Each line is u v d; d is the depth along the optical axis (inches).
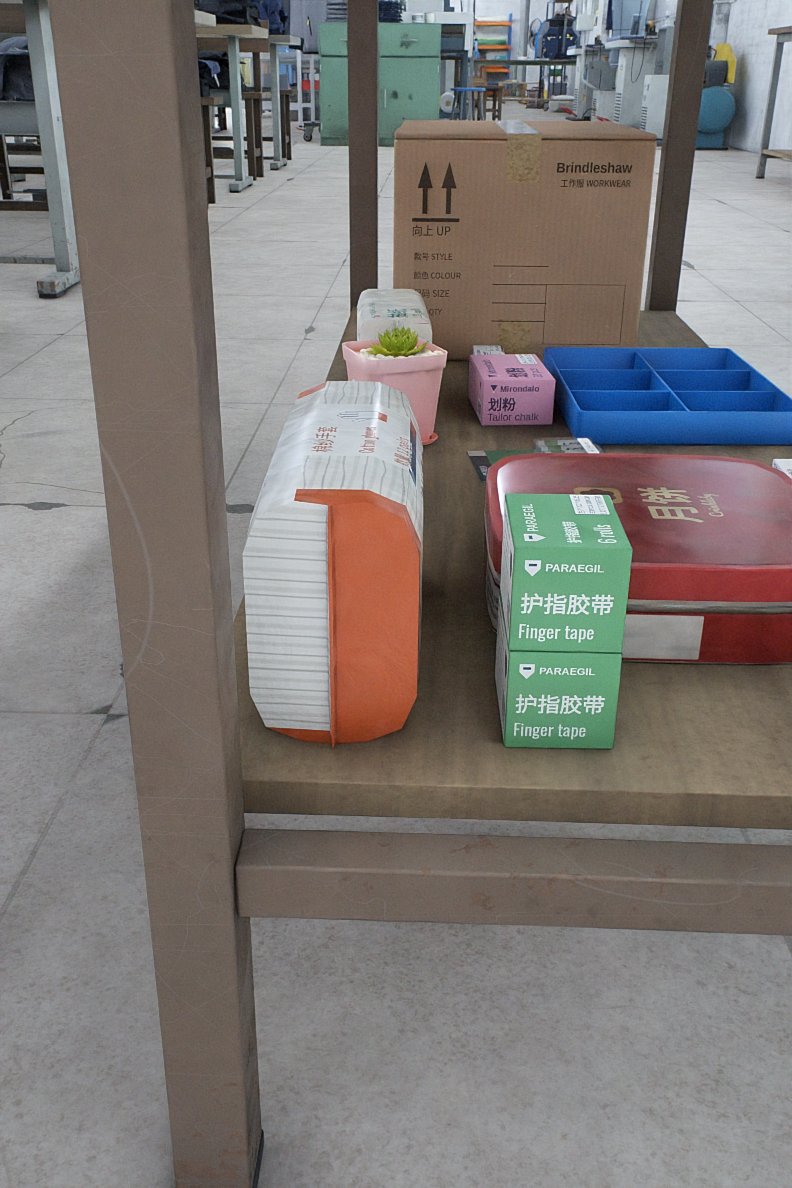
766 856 20.52
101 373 16.22
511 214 50.00
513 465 30.99
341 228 175.32
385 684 21.84
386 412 26.04
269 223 180.30
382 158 323.23
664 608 24.94
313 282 129.42
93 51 14.46
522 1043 27.61
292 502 20.33
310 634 21.34
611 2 525.61
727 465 31.10
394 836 20.94
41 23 113.33
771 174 274.18
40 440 72.67
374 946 30.61
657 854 20.53
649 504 28.21
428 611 27.98
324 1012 28.46
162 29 14.33
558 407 45.49
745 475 30.32
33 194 181.33
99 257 15.53
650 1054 27.36
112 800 36.68
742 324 108.60
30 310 112.26
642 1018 28.39
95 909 31.91
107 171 15.06
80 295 120.18
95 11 14.28
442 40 381.26
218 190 230.12
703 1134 25.35
